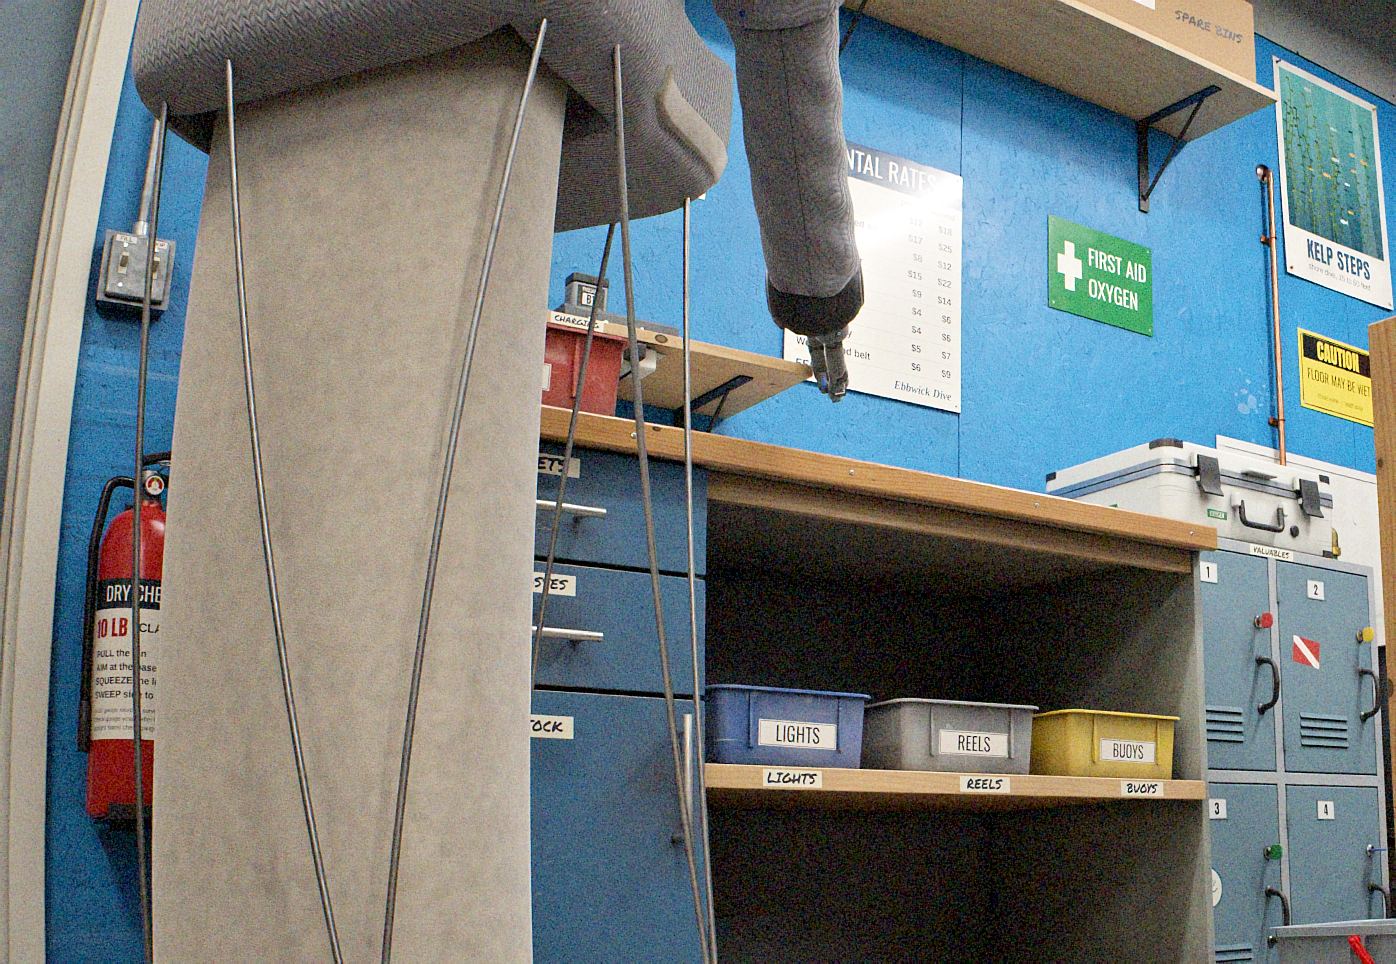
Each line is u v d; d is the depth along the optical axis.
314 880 0.993
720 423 2.664
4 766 1.752
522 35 1.051
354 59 1.039
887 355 2.938
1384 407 1.267
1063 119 3.349
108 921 1.840
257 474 0.989
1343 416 3.957
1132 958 2.715
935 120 3.083
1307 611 3.072
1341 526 3.901
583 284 2.281
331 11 1.013
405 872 0.994
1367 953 2.298
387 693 1.006
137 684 1.067
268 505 1.030
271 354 1.045
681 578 1.946
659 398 2.529
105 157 1.881
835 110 1.584
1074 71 3.267
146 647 1.797
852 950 2.741
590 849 1.815
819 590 2.772
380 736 1.003
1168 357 3.517
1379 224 4.166
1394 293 4.188
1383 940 2.301
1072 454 3.274
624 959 1.831
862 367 2.893
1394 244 4.215
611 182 1.293
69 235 1.842
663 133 1.269
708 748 2.028
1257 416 3.718
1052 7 3.000
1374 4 4.290
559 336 1.867
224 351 1.053
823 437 2.822
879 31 2.994
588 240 2.497
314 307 1.044
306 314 1.044
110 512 1.890
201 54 1.028
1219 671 2.872
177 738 1.026
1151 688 2.720
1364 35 4.234
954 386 3.052
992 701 3.010
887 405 2.936
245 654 1.019
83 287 1.857
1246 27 3.409
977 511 2.331
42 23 1.874
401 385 1.032
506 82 1.075
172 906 1.013
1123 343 3.417
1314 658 3.071
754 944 2.597
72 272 1.845
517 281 1.082
